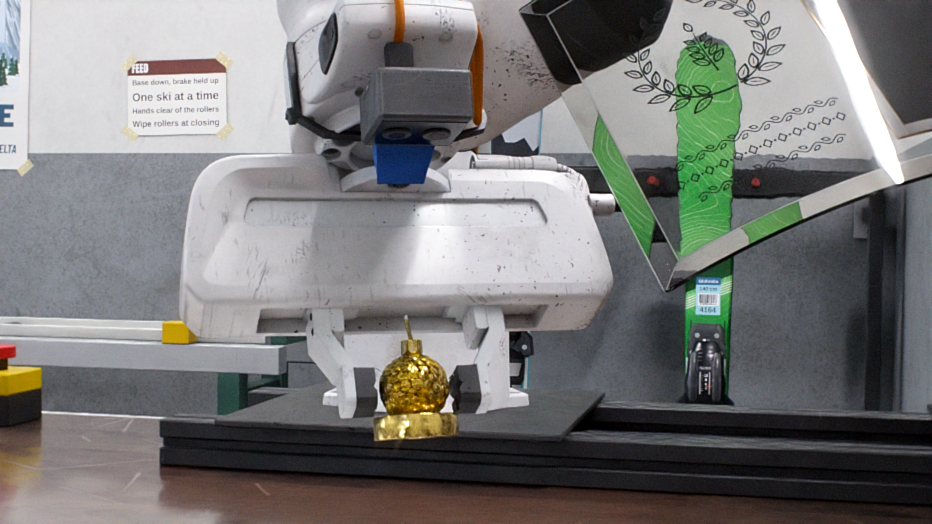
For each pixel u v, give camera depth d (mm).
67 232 2795
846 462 1072
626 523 992
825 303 2488
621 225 2560
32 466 1186
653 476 1106
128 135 2758
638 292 2557
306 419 1167
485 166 688
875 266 2295
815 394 2496
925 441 1264
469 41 629
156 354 2359
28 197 2811
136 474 1157
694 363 2245
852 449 1079
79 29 2776
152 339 2405
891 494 1065
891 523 999
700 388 2235
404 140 620
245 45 2704
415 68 595
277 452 1178
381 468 1155
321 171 637
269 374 2539
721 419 1297
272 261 616
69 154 2789
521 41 728
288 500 1059
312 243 626
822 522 1000
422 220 649
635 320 2560
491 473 1135
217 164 628
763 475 1093
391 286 623
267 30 2693
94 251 2783
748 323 2517
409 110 589
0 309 2831
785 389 2507
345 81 642
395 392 604
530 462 1135
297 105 664
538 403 1287
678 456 1101
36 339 2406
